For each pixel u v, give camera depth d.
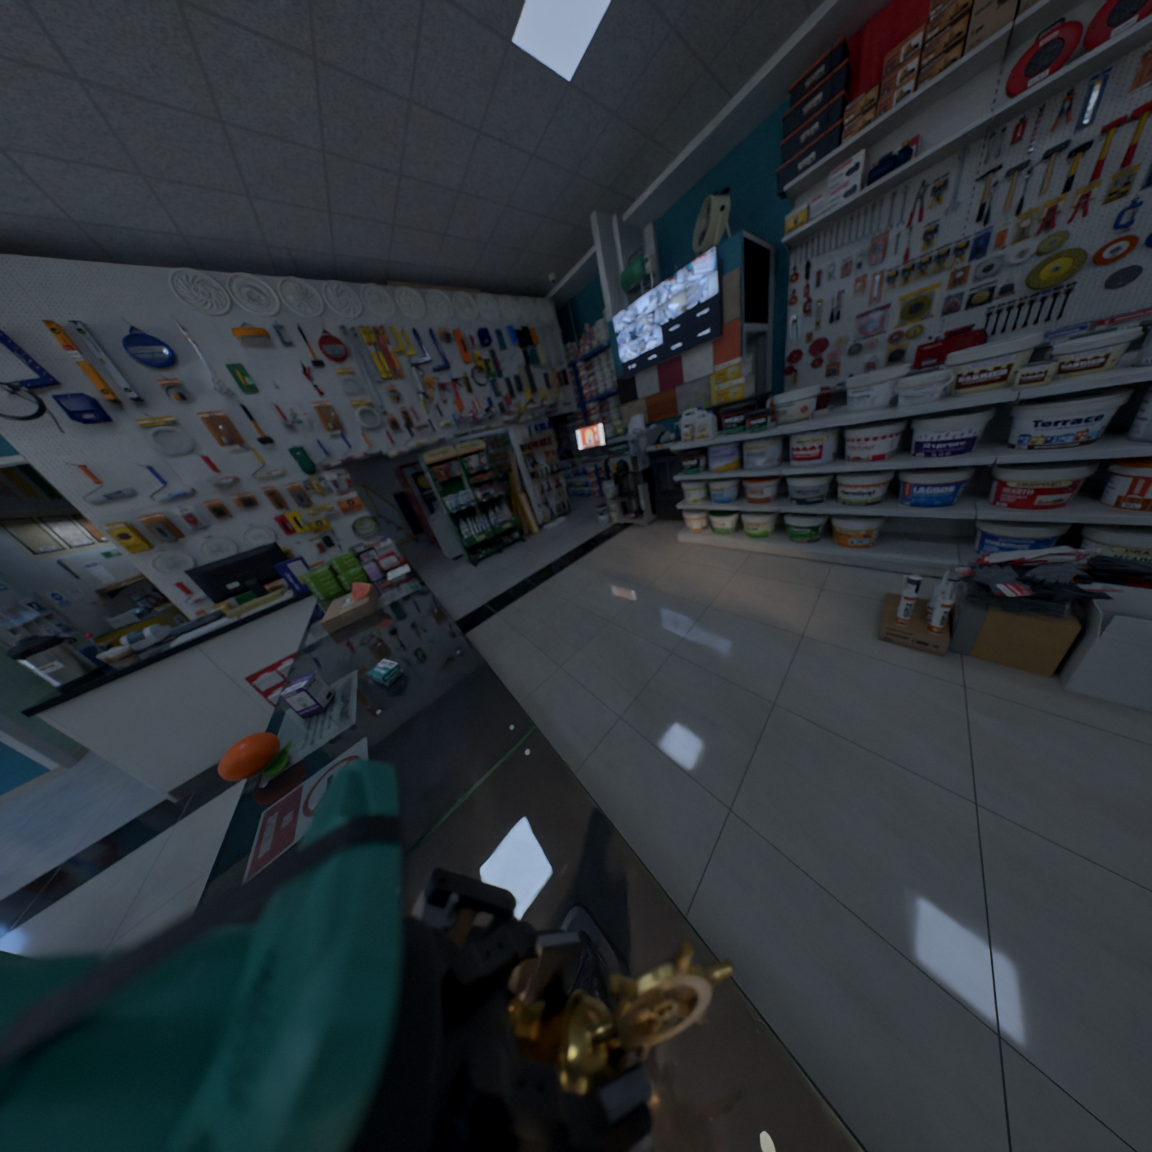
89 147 1.804
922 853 0.891
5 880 1.648
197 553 2.745
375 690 0.856
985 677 1.277
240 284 2.669
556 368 5.146
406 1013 0.083
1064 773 0.962
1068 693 1.150
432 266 3.698
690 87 2.465
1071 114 1.904
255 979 0.069
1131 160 1.822
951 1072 0.620
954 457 1.631
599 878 0.377
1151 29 1.606
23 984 0.060
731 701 1.480
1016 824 0.893
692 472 2.904
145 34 1.470
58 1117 0.051
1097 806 0.884
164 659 1.725
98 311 2.247
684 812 1.129
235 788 1.810
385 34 1.696
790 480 2.304
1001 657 1.294
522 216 3.318
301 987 0.056
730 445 2.524
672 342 3.439
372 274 3.538
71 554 3.439
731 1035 0.263
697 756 1.294
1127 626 0.998
